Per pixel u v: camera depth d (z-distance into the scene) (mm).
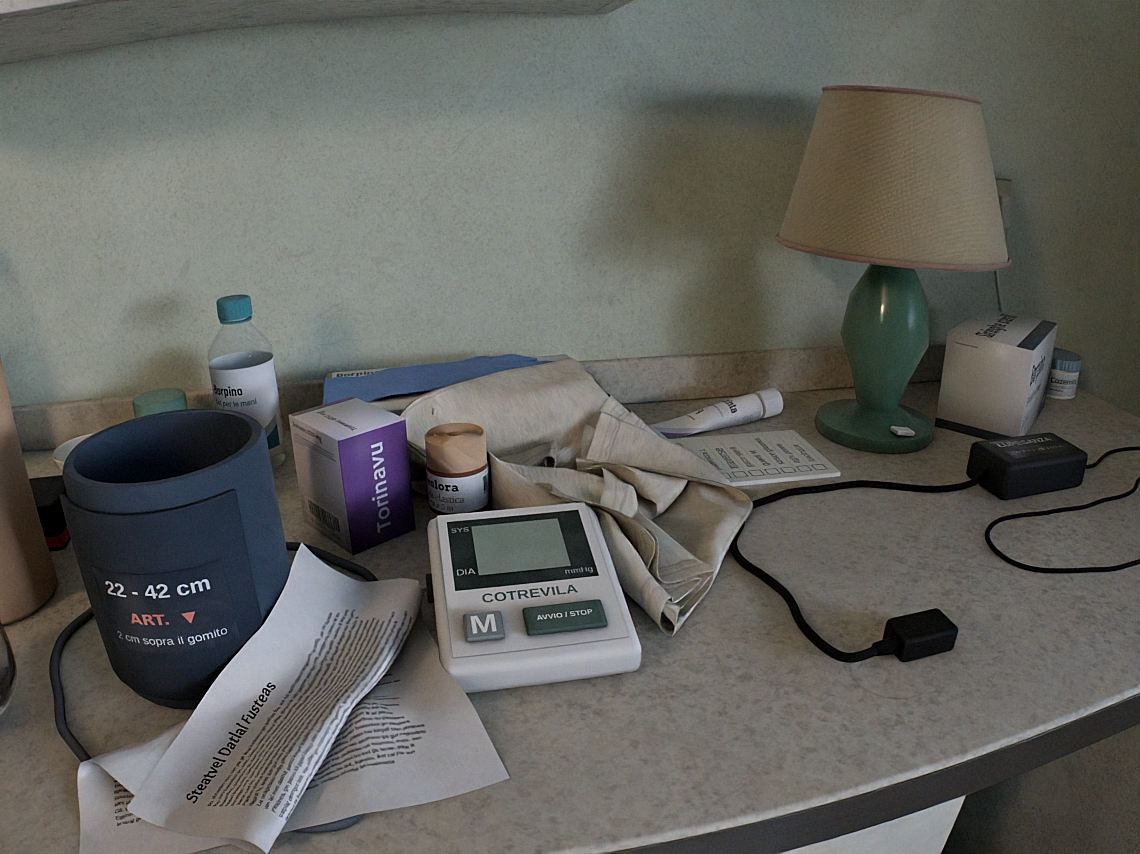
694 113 790
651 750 387
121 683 420
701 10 753
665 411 853
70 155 678
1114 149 902
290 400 798
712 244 844
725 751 384
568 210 802
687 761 378
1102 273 966
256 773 343
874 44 796
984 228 626
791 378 902
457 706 403
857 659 434
